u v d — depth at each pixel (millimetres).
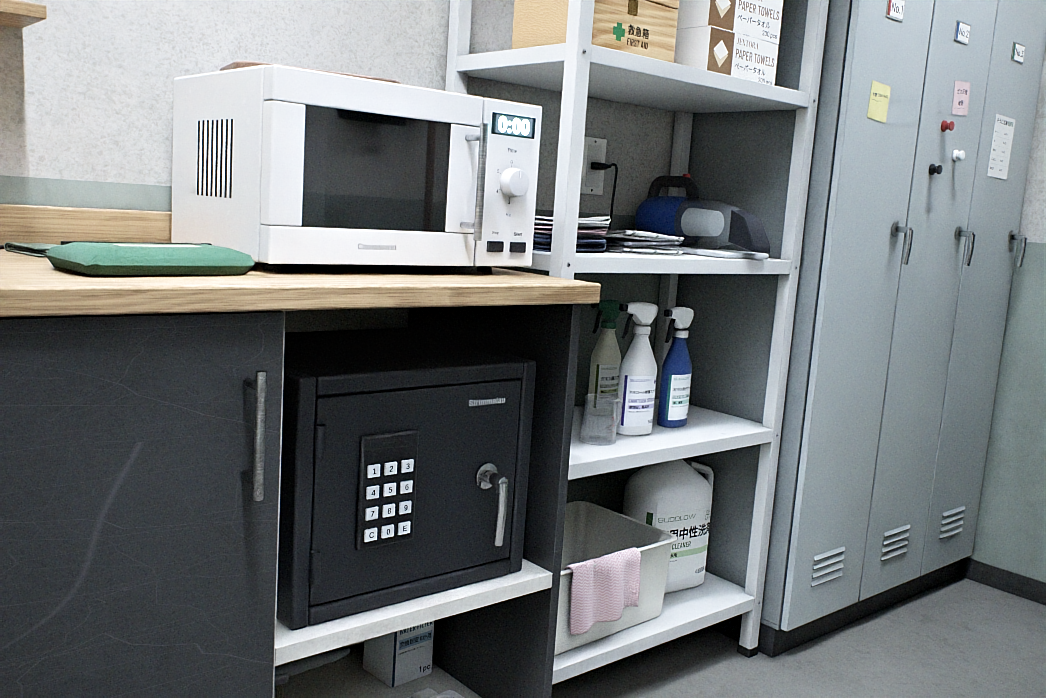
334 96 1213
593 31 1585
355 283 1163
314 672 1714
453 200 1359
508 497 1462
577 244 1783
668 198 2029
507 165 1412
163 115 1454
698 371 2223
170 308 1005
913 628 2316
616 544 2052
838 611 2270
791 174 1962
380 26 1670
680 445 1831
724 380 2167
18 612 974
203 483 1082
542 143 1952
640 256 1718
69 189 1384
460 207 1369
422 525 1362
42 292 922
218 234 1303
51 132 1357
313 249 1228
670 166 2214
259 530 1138
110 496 1016
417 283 1219
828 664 2096
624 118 2093
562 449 1477
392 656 1670
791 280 1980
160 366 1029
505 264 1440
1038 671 2132
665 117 2177
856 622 2328
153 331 1018
